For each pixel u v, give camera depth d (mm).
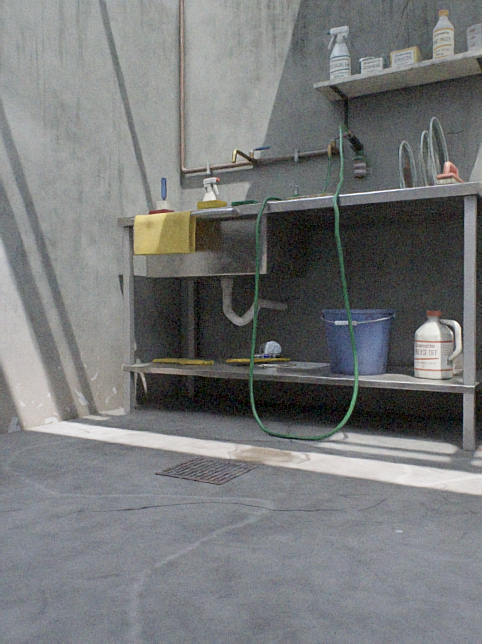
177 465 1789
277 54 2937
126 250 2692
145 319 2991
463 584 1024
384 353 2306
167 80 3132
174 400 3076
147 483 1620
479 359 2500
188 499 1483
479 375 2275
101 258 2716
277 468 1768
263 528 1287
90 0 2643
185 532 1265
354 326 2262
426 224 2597
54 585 1025
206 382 3181
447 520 1332
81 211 2606
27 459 1881
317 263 2853
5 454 1946
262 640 853
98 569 1087
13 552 1164
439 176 2001
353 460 1858
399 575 1059
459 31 2515
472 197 1959
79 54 2588
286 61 2914
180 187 3240
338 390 2813
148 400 3017
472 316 1966
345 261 2784
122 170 2834
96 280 2689
